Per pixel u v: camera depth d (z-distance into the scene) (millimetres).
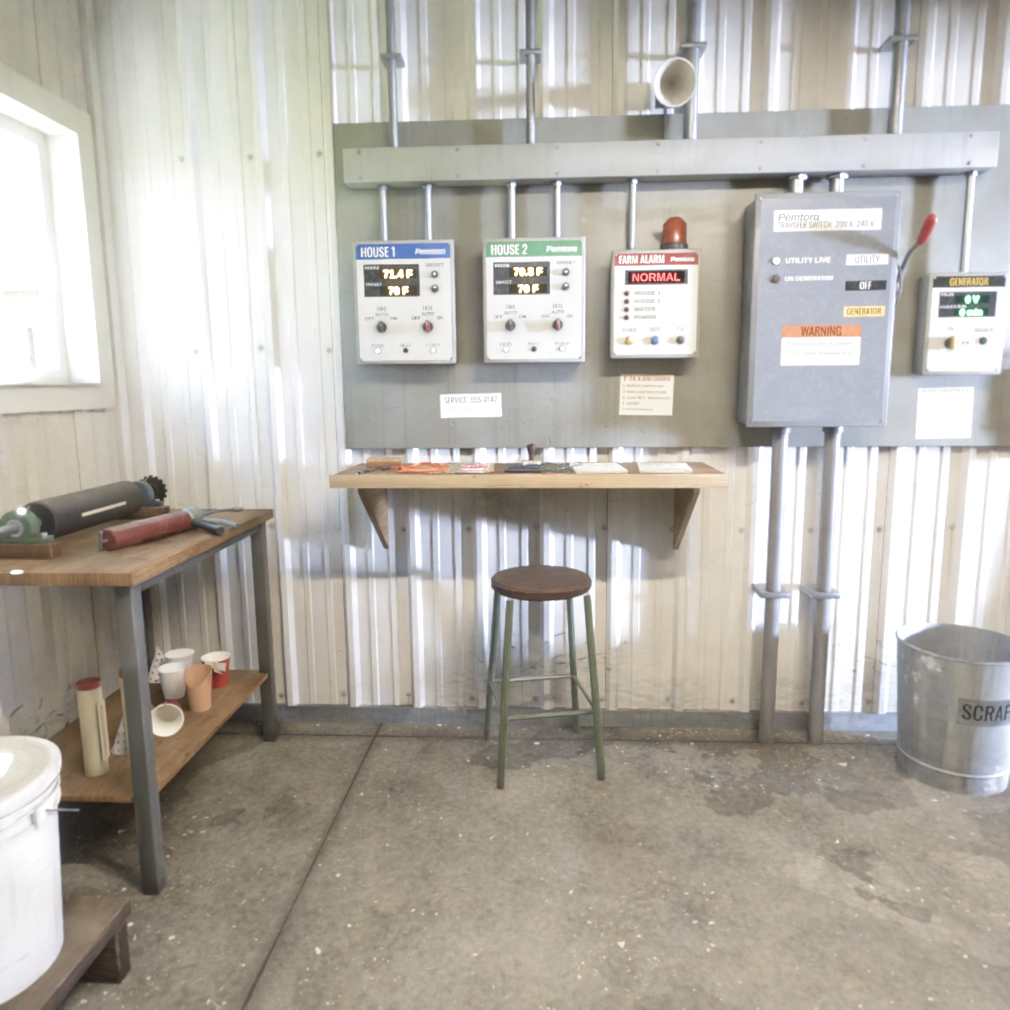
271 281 2432
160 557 1761
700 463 2389
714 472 2149
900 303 2314
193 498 2569
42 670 2117
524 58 2242
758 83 2275
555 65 2297
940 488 2429
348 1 2297
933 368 2261
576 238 2235
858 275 2166
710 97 2288
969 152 2159
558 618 2569
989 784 2138
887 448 2422
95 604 2354
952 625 2380
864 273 2164
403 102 2321
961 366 2256
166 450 2548
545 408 2422
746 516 2476
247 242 2429
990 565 2462
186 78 2343
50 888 1341
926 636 2396
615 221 2321
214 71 2353
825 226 2150
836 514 2463
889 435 2377
